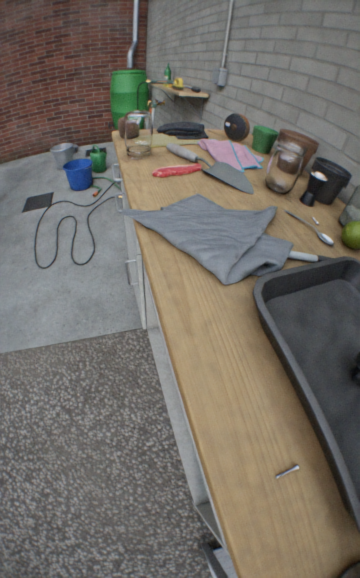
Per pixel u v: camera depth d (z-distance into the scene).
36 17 1.174
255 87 0.732
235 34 0.658
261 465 0.191
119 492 0.777
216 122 1.132
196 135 0.713
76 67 1.981
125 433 0.935
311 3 0.258
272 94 0.664
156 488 0.800
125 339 1.211
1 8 0.840
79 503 0.726
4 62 1.530
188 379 0.244
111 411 0.989
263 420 0.219
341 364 0.254
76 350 1.153
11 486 0.712
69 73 2.021
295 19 0.358
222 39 0.757
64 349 1.150
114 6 1.365
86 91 2.307
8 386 0.996
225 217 0.418
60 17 1.298
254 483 0.180
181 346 0.267
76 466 0.824
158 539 0.660
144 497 0.773
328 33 0.302
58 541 0.598
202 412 0.224
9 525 0.590
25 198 2.023
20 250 1.569
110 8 1.379
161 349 1.079
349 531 0.130
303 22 0.343
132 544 0.637
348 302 0.317
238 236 0.381
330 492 0.166
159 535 0.672
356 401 0.224
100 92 2.376
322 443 0.190
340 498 0.159
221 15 0.650
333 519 0.145
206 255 0.327
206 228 0.381
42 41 1.507
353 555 0.107
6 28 1.127
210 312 0.297
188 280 0.326
